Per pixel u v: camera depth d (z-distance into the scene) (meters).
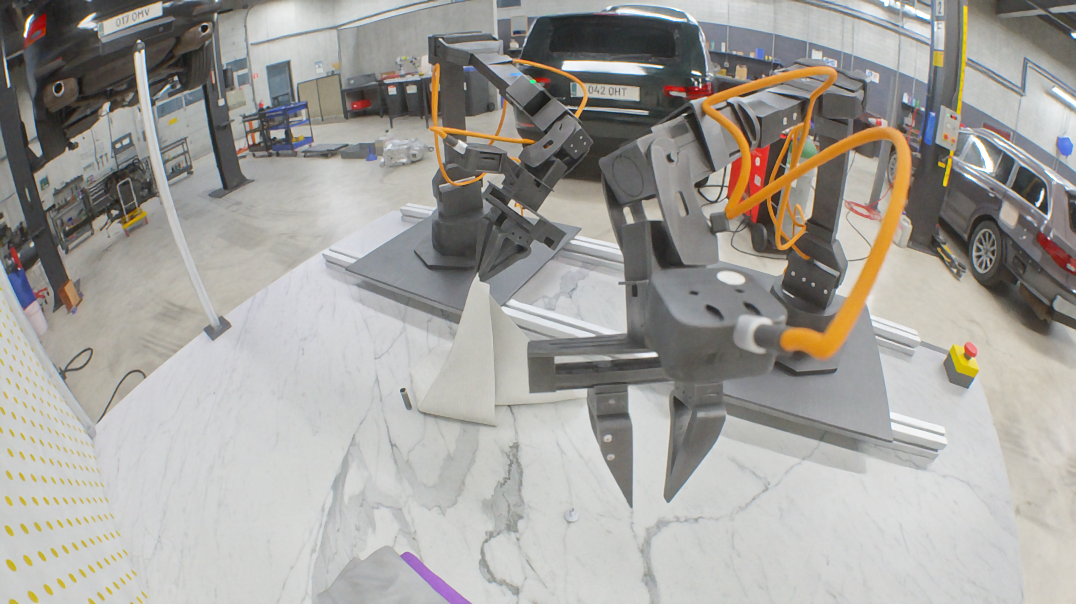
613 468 0.231
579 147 0.490
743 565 0.361
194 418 0.528
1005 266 1.841
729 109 0.251
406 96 7.391
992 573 0.196
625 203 0.252
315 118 9.944
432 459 0.509
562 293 0.815
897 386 0.543
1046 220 1.214
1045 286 1.302
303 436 0.527
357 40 7.914
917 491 0.369
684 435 0.236
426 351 0.684
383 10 9.825
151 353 1.833
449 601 0.336
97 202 5.601
